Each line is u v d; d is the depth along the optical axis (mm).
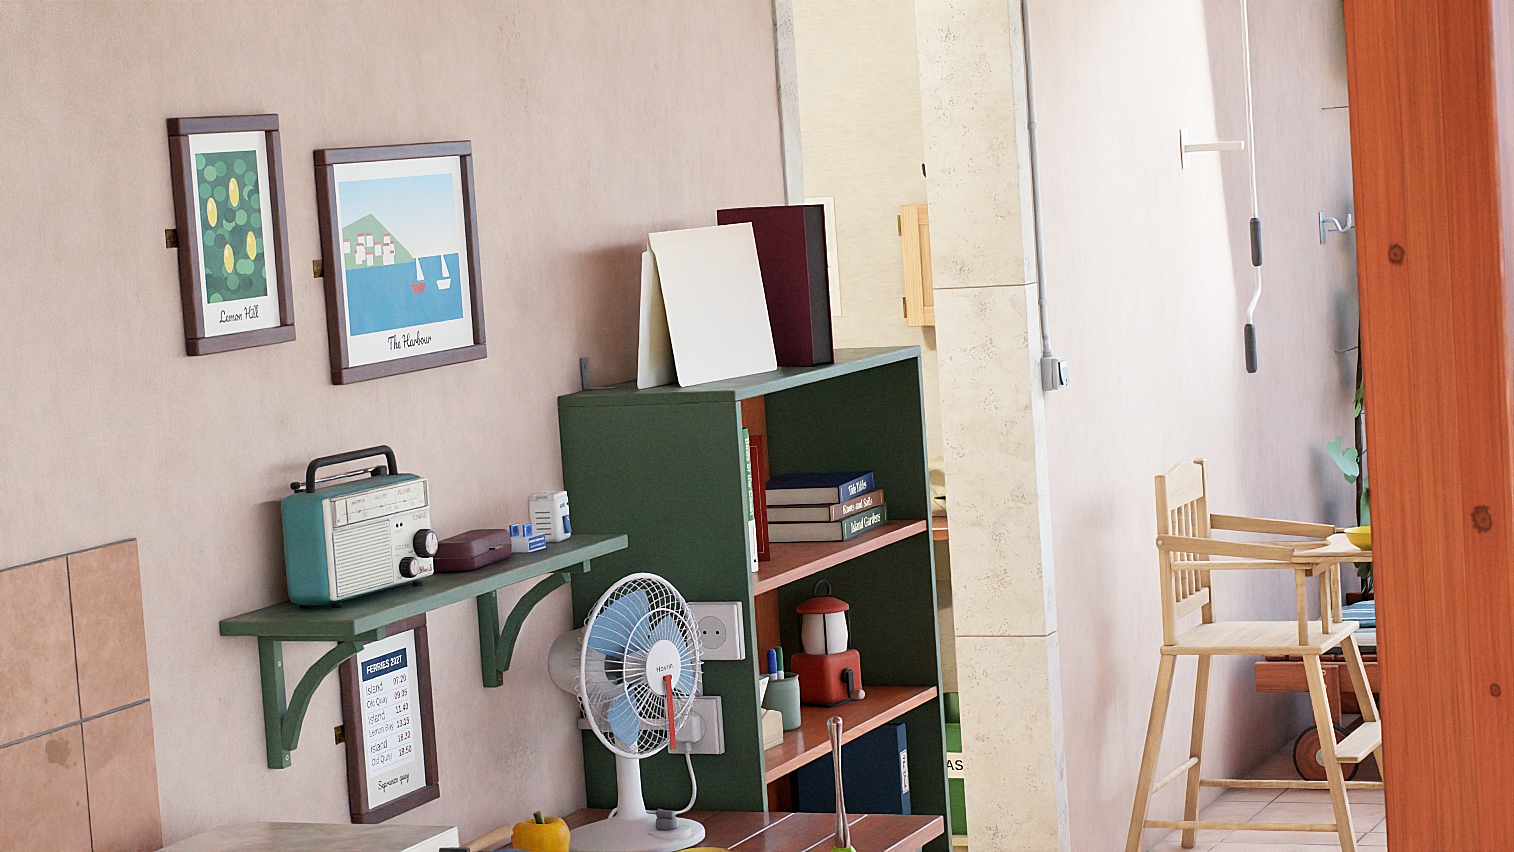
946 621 8460
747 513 5109
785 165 6040
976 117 7227
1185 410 8338
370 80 4703
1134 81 8020
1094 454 7660
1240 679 8733
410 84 4807
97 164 4093
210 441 4305
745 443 5254
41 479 3971
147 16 4200
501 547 4724
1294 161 9386
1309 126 9551
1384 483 3219
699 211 5708
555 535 4903
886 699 5739
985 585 7334
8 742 3883
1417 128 3170
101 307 4092
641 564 5173
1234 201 8804
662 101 5584
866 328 8461
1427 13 3155
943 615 8461
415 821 4763
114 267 4120
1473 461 3183
